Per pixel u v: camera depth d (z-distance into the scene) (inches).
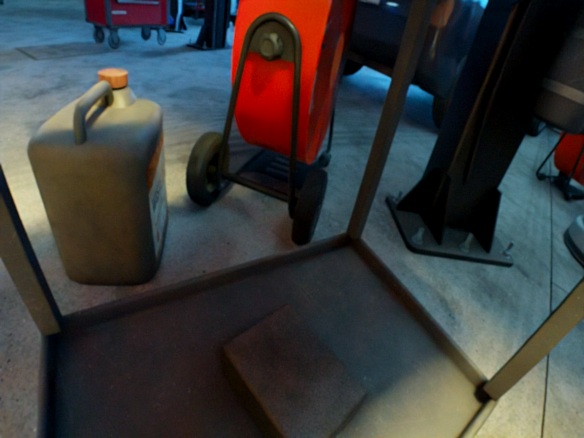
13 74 61.60
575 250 48.16
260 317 18.38
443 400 16.20
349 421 14.51
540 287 38.89
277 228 36.69
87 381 13.02
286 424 11.67
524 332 31.31
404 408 15.50
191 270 28.89
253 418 13.41
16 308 21.17
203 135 32.84
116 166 19.28
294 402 12.45
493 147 36.78
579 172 70.63
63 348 13.84
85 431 11.45
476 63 33.70
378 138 20.11
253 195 41.05
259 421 12.90
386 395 15.94
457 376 17.60
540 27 28.57
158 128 24.75
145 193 22.22
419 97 135.50
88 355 13.96
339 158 56.60
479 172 38.85
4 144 38.39
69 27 119.39
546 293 38.07
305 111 28.97
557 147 74.50
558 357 29.22
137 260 24.24
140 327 15.95
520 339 30.35
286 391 12.76
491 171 38.78
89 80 66.03
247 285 20.09
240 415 13.73
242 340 14.25
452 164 38.18
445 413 15.59
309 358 14.25
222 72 91.30
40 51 80.87
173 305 17.58
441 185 40.11
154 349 15.21
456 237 42.41
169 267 28.53
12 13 133.95
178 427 12.65
